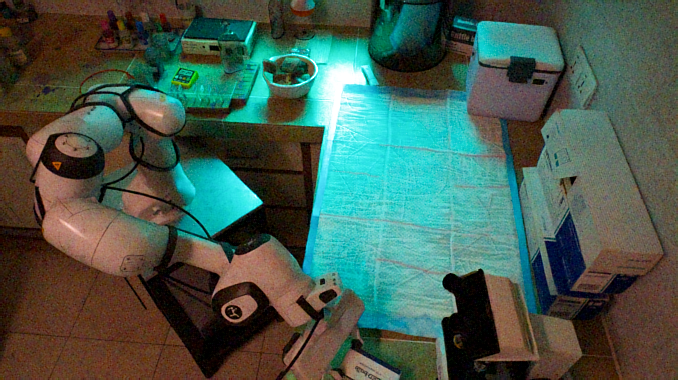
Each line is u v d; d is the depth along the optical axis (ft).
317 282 2.967
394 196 4.282
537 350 2.309
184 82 5.311
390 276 3.758
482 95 4.758
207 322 5.715
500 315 2.306
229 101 5.037
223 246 3.167
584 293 3.310
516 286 2.534
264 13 6.148
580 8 4.306
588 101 3.971
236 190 4.754
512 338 2.239
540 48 4.561
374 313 3.551
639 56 3.302
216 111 5.016
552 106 4.822
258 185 5.977
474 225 4.077
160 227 2.958
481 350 2.227
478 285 2.426
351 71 5.521
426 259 3.861
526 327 2.385
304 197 6.082
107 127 3.371
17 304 6.768
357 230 4.043
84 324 6.571
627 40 3.471
